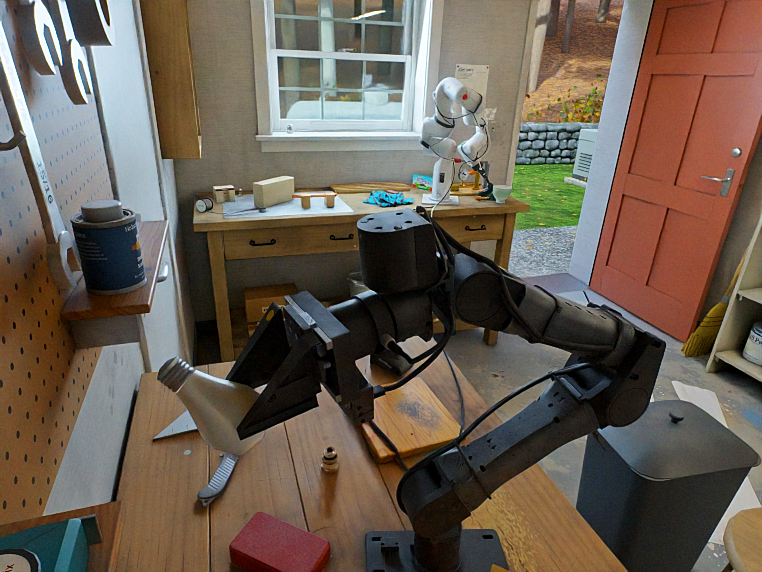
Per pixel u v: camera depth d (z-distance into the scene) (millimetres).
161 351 1446
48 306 500
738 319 2635
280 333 459
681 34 2873
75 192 637
